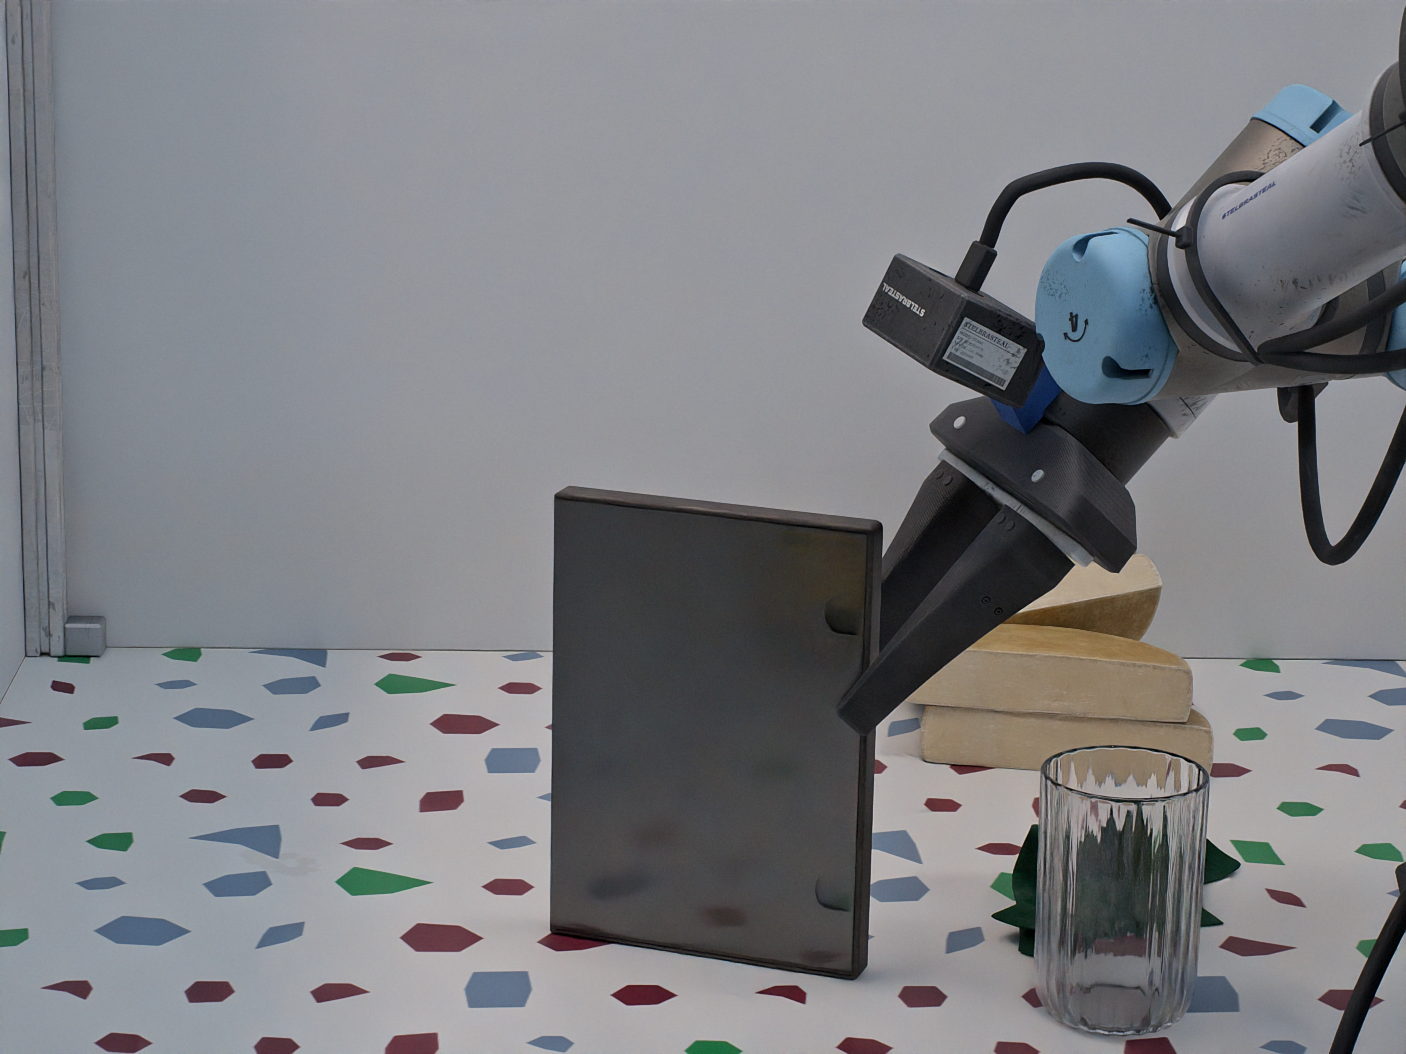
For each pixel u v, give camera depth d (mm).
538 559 1815
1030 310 1790
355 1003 1364
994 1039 1343
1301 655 1843
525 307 1780
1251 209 1181
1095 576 1724
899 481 1811
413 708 1730
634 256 1775
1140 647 1673
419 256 1772
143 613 1816
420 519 1808
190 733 1685
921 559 1389
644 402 1795
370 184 1761
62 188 1757
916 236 1778
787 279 1781
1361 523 1143
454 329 1782
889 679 1358
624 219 1770
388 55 1745
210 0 1735
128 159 1754
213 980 1384
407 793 1606
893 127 1763
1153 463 1813
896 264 1355
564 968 1404
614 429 1799
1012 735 1655
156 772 1627
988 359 1314
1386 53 1761
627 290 1780
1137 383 1232
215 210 1762
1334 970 1419
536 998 1373
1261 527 1824
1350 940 1452
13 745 1661
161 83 1744
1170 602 1833
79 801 1586
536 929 1444
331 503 1804
